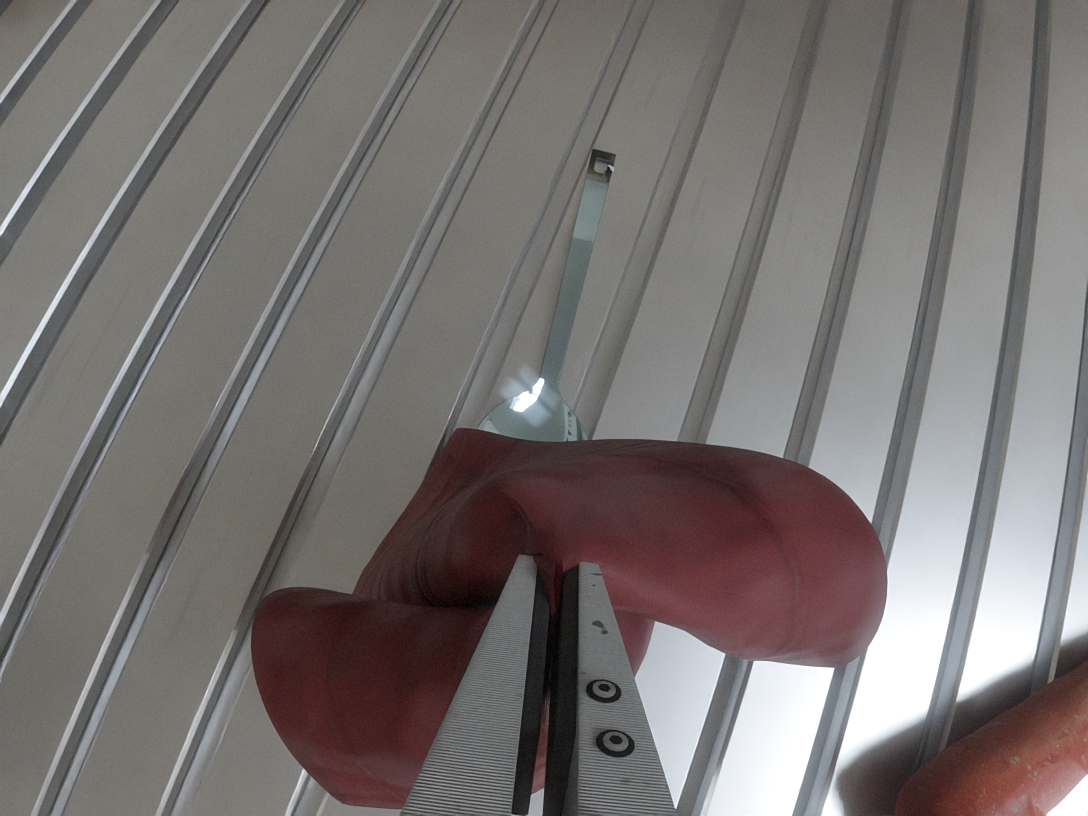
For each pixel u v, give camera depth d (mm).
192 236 299
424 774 63
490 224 310
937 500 293
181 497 275
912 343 313
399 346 293
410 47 333
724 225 319
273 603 150
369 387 300
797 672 270
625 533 112
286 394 284
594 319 302
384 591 180
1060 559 298
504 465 248
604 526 111
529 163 320
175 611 259
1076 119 358
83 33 323
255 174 322
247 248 299
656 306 306
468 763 65
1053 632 285
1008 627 281
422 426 285
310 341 290
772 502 136
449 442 279
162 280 292
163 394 280
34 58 320
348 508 274
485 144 335
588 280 307
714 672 268
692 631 119
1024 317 321
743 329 307
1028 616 283
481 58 334
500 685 76
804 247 320
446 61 332
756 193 327
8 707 244
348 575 268
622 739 69
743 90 341
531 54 338
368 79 326
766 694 267
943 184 351
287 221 304
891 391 305
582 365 297
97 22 325
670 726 262
